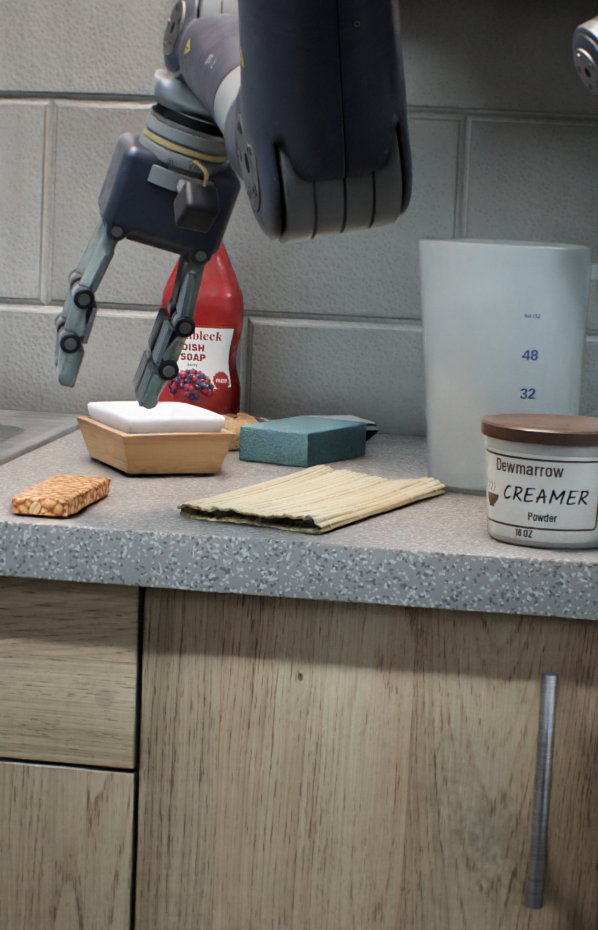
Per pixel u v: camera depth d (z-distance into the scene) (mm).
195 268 1543
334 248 2114
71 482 1647
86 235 2152
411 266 2105
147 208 1511
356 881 1590
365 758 1576
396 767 1573
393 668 1563
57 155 2145
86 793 1614
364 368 2126
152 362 1589
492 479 1554
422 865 1580
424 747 1568
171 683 1592
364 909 1592
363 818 1583
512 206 2081
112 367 2166
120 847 1616
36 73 2137
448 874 1578
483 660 1552
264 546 1525
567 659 1542
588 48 1622
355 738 1575
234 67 1348
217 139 1499
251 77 1153
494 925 1578
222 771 1595
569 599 1496
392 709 1568
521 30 2056
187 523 1575
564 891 1566
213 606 1578
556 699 1507
